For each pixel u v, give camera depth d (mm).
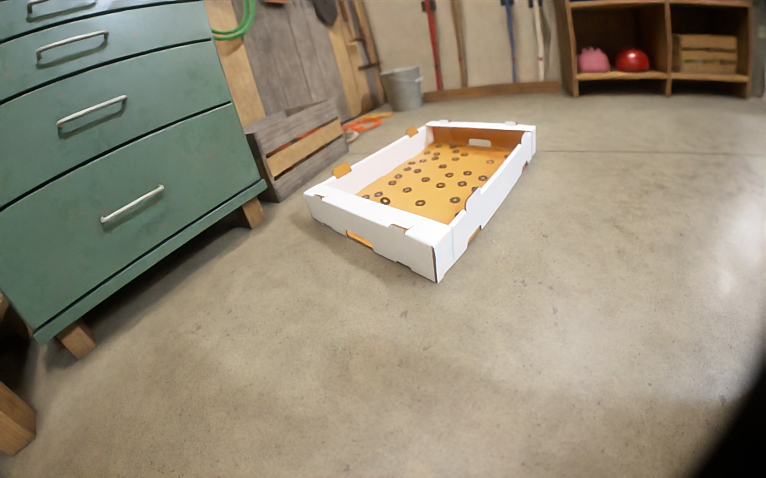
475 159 764
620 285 244
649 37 778
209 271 593
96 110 383
